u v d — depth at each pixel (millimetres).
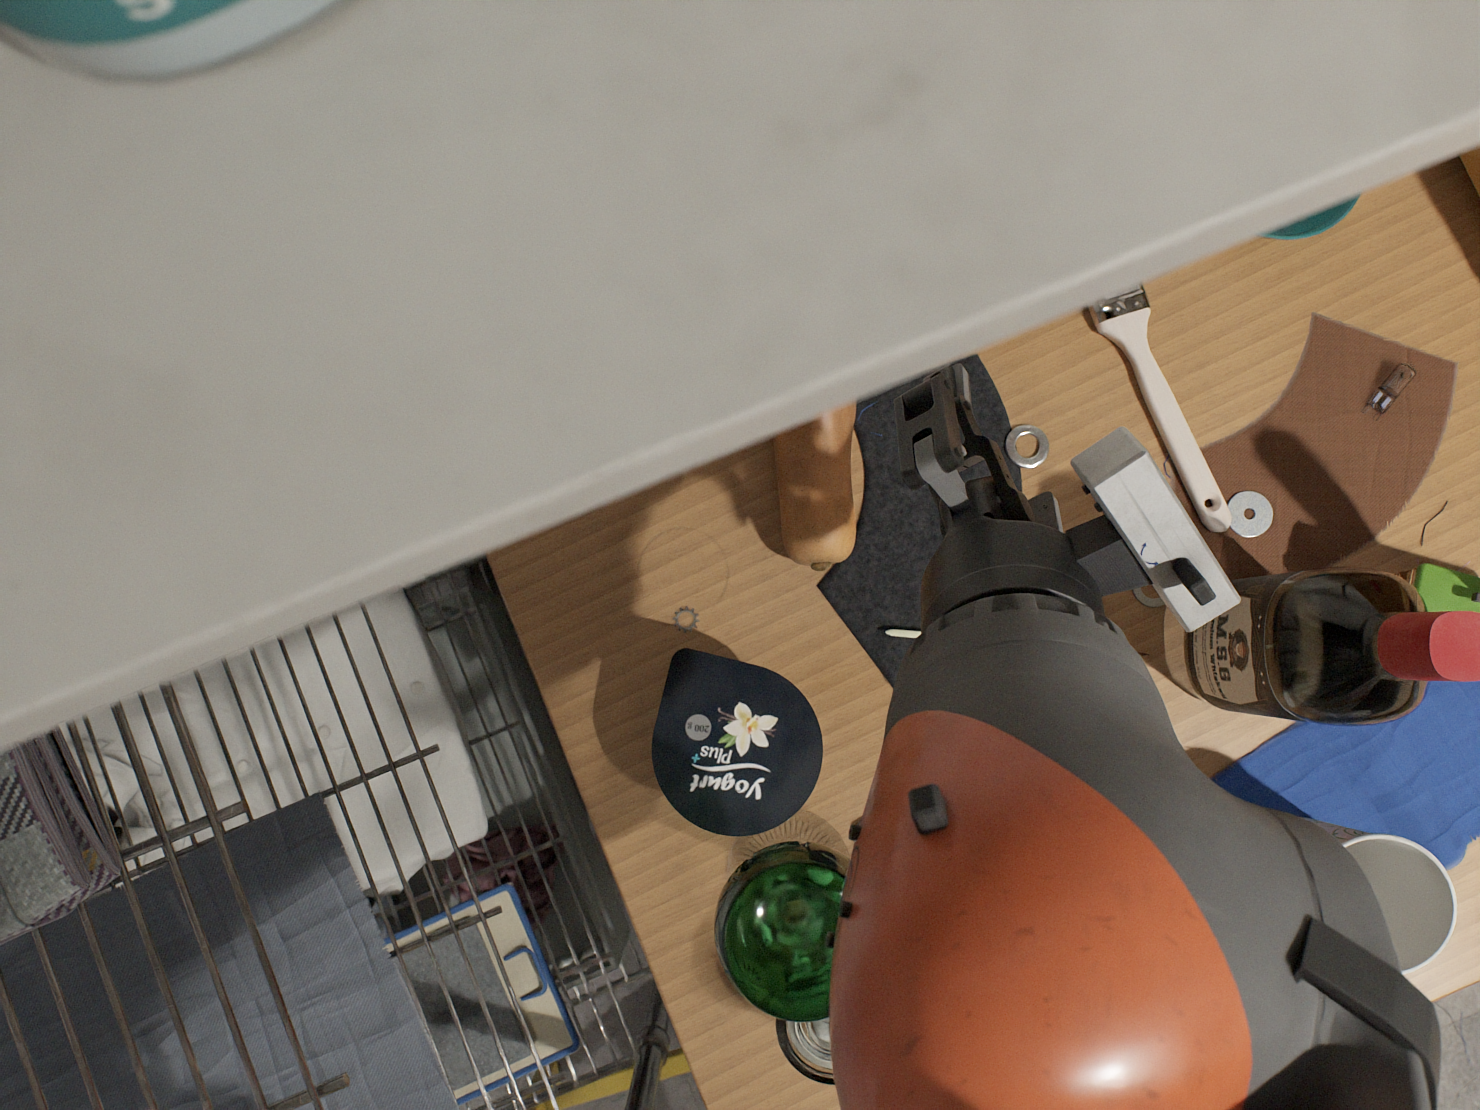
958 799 331
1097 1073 279
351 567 156
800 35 162
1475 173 753
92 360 159
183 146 161
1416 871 651
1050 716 353
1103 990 284
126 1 139
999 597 421
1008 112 161
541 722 1200
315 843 682
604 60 162
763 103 162
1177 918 296
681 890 739
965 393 529
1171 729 381
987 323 162
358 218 160
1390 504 758
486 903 949
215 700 958
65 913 398
